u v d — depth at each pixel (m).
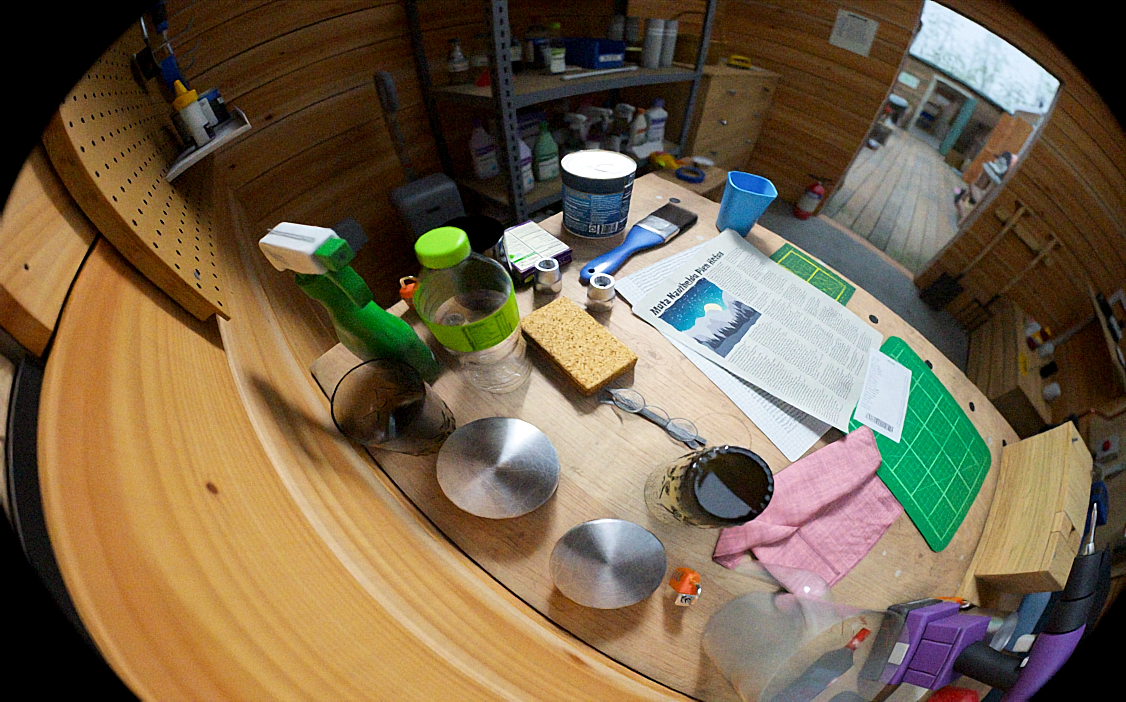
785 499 0.285
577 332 0.354
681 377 0.363
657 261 0.446
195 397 0.120
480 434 0.277
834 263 1.699
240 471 0.118
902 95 3.893
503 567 0.265
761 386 0.351
